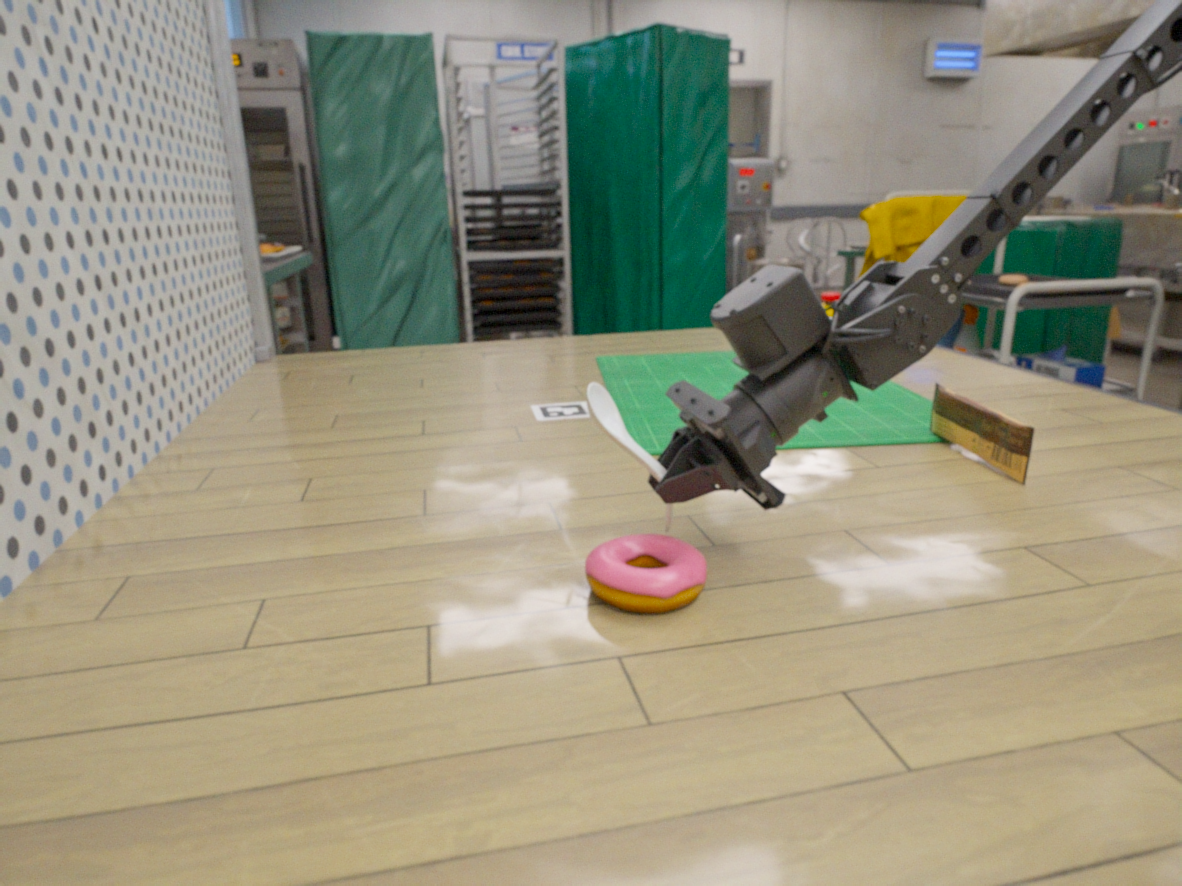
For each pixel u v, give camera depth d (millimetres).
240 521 719
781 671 467
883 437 907
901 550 622
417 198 3449
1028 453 746
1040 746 396
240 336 1394
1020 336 3083
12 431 615
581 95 3643
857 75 7074
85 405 749
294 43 3212
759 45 6806
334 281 3487
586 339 1638
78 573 621
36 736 424
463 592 575
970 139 7503
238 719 436
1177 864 322
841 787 373
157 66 1052
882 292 577
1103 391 1112
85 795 380
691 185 3494
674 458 610
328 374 1360
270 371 1401
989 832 343
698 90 3396
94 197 811
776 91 6960
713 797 369
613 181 3586
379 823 359
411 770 393
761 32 6776
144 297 933
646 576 528
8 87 651
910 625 513
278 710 443
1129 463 805
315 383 1291
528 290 3710
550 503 742
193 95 1219
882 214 2629
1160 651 474
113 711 445
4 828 360
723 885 321
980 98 7398
